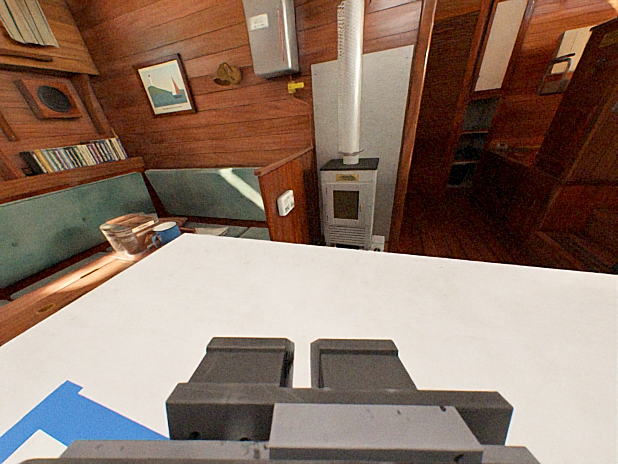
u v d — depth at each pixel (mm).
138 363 296
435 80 2413
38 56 1221
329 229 1219
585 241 1481
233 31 1113
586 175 1419
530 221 1694
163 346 316
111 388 270
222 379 56
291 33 974
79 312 396
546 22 2013
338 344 67
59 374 293
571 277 359
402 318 319
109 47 1392
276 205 887
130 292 432
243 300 383
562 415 208
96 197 1486
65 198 1339
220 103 1330
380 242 1189
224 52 1177
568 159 1441
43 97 1323
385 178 1213
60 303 610
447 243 1953
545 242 1531
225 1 1060
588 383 229
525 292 341
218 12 1093
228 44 1151
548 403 217
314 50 1039
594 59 1342
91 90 1608
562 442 193
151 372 283
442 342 282
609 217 1368
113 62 1437
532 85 2237
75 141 1551
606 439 192
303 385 252
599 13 1898
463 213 2443
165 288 433
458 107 2462
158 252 567
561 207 1530
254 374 58
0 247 1140
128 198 1683
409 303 343
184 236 638
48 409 256
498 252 1770
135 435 225
